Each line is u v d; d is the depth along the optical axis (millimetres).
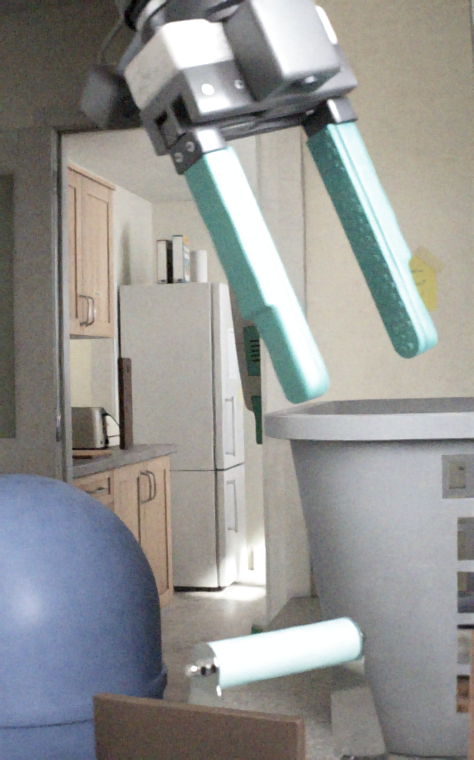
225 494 6244
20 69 3365
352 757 750
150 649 1643
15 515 1578
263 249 408
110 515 1696
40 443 3287
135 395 6345
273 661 683
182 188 6626
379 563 810
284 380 413
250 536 7009
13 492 1624
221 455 6242
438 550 798
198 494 6269
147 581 1669
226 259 415
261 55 399
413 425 771
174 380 6298
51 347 3290
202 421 6265
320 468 826
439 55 1468
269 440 1506
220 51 409
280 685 1054
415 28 1475
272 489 1505
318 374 407
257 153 1520
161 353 6314
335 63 409
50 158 3294
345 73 441
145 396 6333
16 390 3293
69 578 1541
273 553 1505
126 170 5997
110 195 5314
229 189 408
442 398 1320
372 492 802
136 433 6344
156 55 408
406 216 1478
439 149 1469
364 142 1490
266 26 396
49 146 3294
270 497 1506
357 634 722
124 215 6575
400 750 832
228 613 5686
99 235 5172
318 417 795
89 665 1532
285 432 821
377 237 440
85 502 1671
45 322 3290
